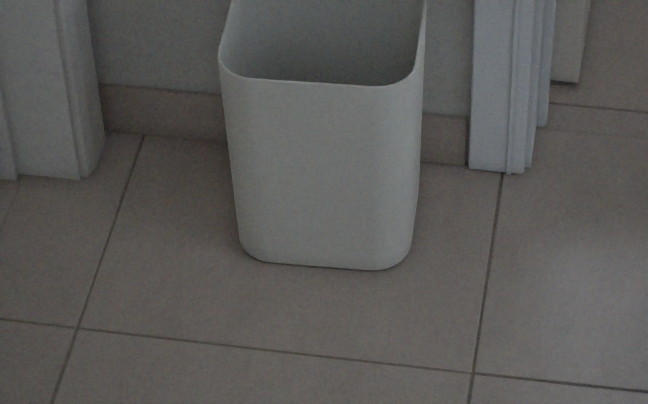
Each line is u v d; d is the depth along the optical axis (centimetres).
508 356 210.0
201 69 229.4
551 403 205.0
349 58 220.7
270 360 210.6
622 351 209.9
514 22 213.9
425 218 225.8
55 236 225.5
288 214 214.5
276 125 204.7
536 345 211.0
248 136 206.7
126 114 235.8
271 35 219.8
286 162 208.6
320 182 210.1
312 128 204.3
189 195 229.8
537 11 214.2
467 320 214.0
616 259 220.0
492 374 208.3
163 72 230.8
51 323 215.6
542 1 214.3
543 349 210.5
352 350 211.3
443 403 205.5
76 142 228.8
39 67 220.0
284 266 220.9
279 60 222.3
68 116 224.8
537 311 214.6
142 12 224.6
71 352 212.3
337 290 217.9
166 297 217.9
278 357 210.9
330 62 221.6
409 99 202.5
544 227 224.1
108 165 234.0
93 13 226.1
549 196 227.8
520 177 230.3
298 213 214.2
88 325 215.2
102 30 227.7
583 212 225.7
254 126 205.3
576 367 208.5
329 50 220.3
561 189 228.6
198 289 218.7
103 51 230.1
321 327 213.9
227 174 232.2
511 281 218.1
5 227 226.8
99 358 211.6
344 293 217.5
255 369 209.8
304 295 217.5
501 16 213.8
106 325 215.1
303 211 213.8
